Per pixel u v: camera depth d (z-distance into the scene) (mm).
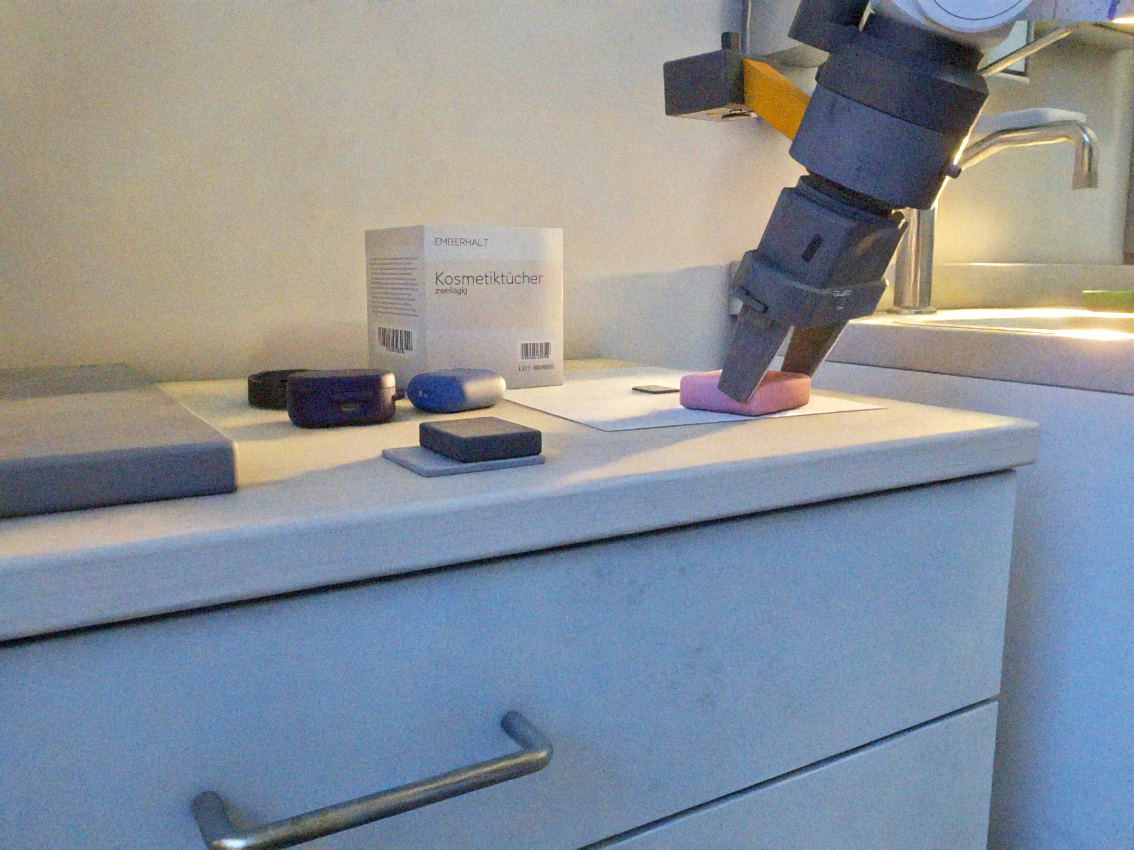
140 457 364
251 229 789
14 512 345
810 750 519
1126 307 1147
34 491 347
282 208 799
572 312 961
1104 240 1427
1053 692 760
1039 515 759
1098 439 712
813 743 520
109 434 392
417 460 432
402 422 564
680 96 573
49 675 316
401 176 849
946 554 558
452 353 683
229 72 763
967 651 582
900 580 539
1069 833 758
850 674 528
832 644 517
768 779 515
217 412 603
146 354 760
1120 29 1277
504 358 706
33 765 318
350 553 355
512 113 897
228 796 354
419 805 353
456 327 682
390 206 848
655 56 970
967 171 1244
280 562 342
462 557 381
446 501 375
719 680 476
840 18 496
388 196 846
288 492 386
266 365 810
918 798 577
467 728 404
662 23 969
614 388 720
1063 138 912
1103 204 1414
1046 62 1299
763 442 500
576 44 922
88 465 355
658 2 963
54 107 704
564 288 952
